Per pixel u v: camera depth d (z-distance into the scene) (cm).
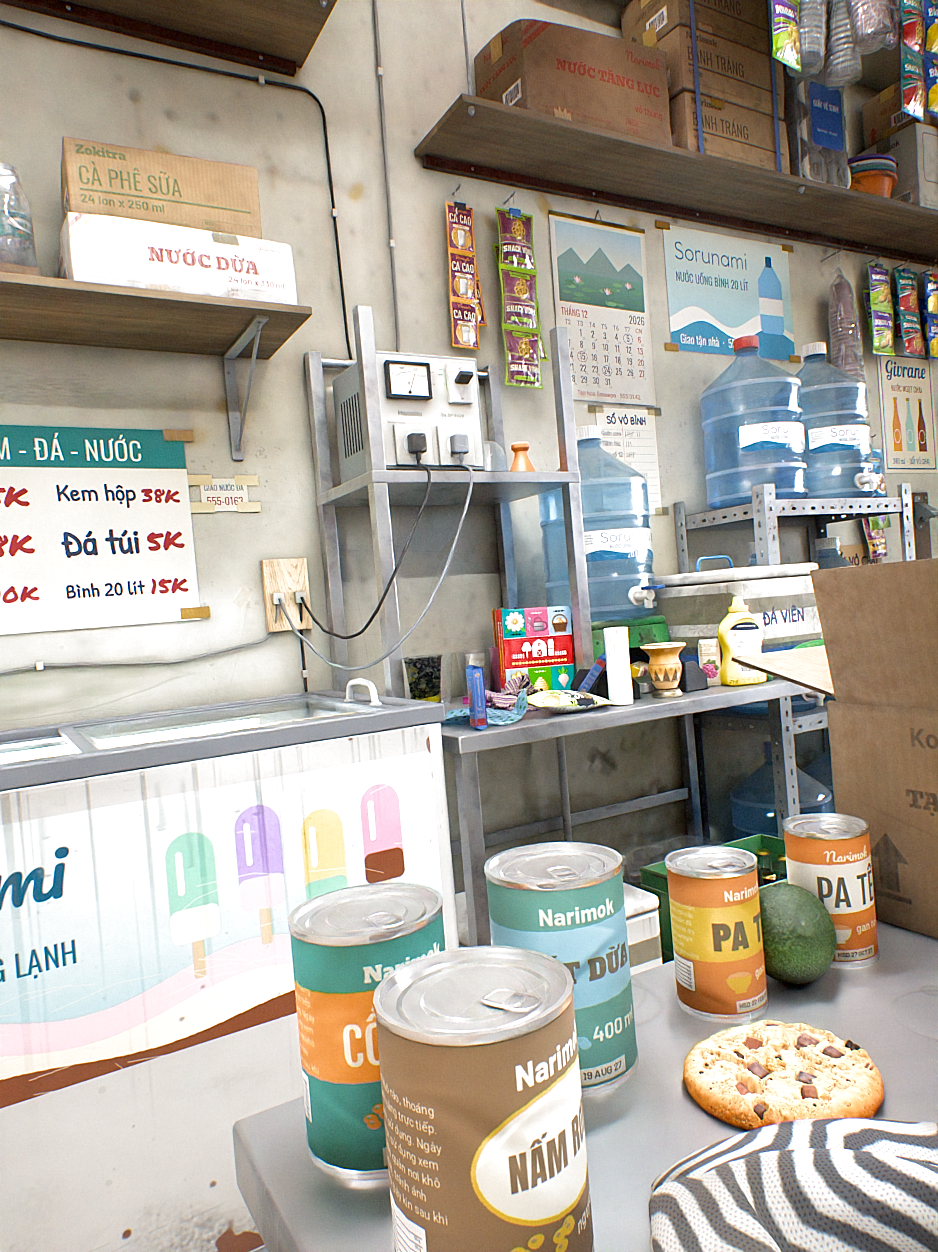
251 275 162.9
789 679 69.4
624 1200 36.8
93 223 149.4
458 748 146.0
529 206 228.2
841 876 56.5
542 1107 30.1
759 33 238.5
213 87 188.3
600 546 199.7
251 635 189.5
